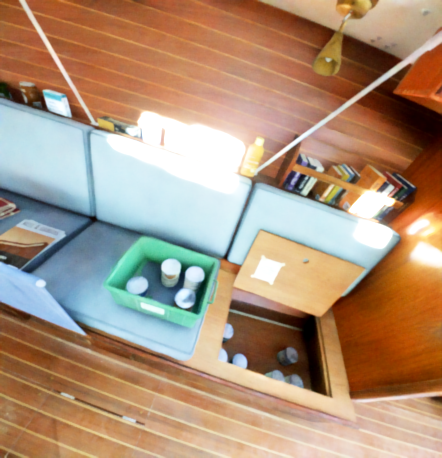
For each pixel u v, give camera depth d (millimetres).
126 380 861
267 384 734
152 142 876
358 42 689
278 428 879
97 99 884
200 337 795
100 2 693
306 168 803
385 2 408
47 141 757
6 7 701
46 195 900
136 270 802
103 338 690
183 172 761
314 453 844
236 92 840
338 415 717
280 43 726
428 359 576
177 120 931
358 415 1001
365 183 866
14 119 726
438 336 573
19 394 733
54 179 845
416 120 799
